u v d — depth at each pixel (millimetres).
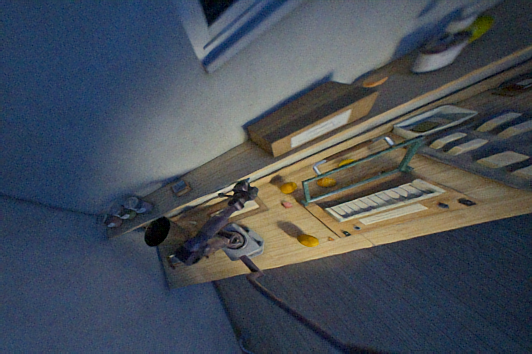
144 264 1094
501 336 817
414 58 485
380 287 1094
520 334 796
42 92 412
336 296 1186
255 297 1451
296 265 1393
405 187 664
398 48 488
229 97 520
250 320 1397
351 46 458
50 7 300
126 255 1026
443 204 599
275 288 1401
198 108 532
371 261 1169
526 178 542
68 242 798
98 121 505
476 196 584
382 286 1092
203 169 774
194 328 1060
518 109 620
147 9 325
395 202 660
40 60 360
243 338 1279
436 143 676
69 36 337
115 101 464
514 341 796
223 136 660
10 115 443
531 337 780
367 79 519
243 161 664
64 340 563
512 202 539
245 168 642
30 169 617
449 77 419
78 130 518
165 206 804
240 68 452
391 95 474
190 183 779
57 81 398
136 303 862
